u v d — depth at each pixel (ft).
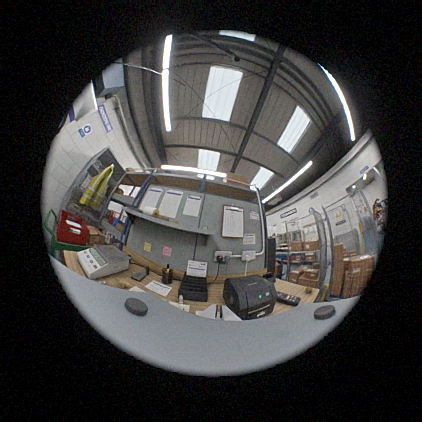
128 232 1.407
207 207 2.364
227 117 5.105
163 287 0.747
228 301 0.581
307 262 3.332
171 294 0.647
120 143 2.036
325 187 2.957
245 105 3.376
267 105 2.585
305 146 4.203
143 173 2.639
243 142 6.929
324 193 3.155
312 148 3.469
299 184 10.166
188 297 0.656
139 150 4.652
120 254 0.667
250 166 10.252
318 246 1.239
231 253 1.755
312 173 6.785
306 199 6.005
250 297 0.448
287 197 14.605
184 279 1.067
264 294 0.440
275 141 5.952
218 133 6.802
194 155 9.739
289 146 5.752
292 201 8.267
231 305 0.467
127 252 1.125
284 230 9.226
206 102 3.632
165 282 0.902
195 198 2.427
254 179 12.609
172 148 8.494
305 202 6.152
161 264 1.345
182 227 1.375
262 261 1.793
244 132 6.201
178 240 1.769
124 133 1.867
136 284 0.444
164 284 0.855
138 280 0.555
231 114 4.600
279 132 4.723
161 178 3.108
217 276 1.480
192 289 0.814
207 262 1.639
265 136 5.906
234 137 6.998
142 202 1.975
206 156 10.040
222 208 2.440
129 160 3.736
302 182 9.455
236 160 8.521
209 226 2.108
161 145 7.161
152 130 4.724
